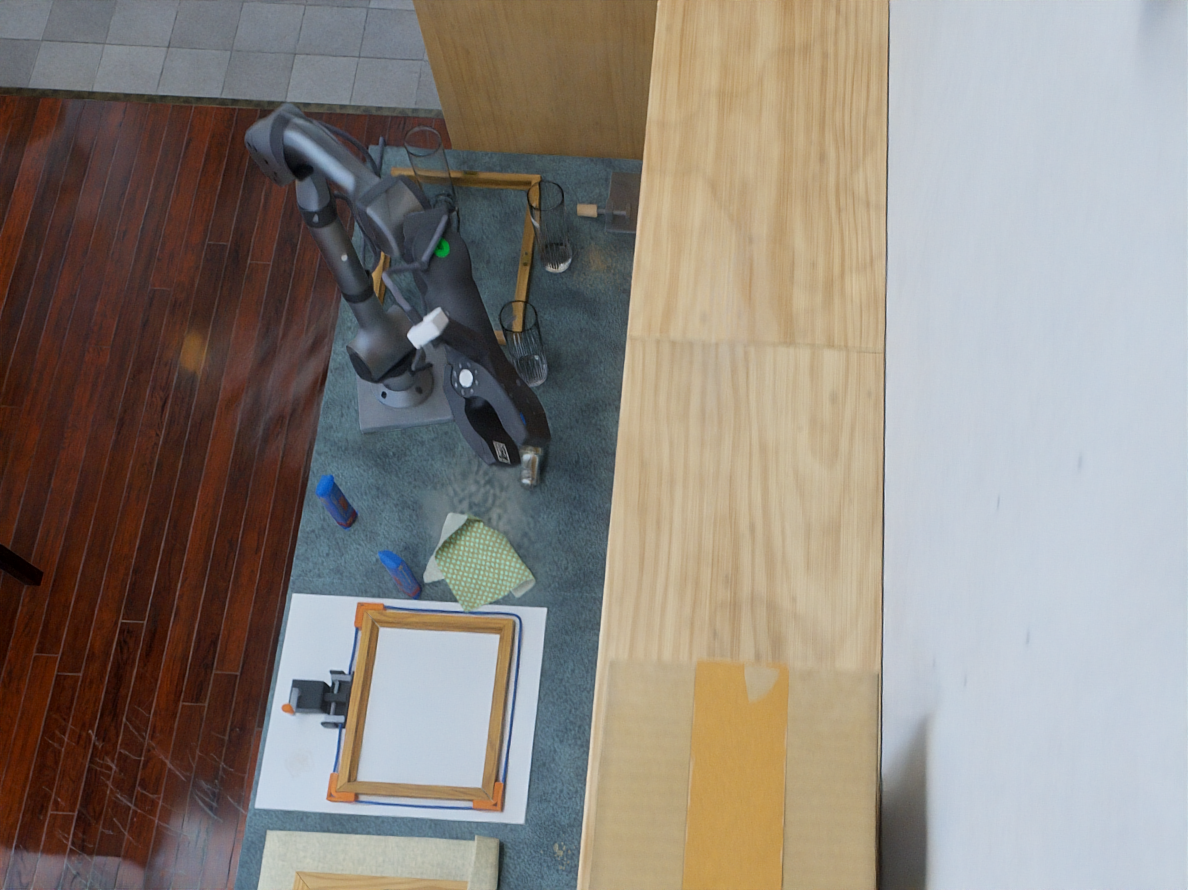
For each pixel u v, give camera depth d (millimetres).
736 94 782
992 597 414
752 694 482
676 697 482
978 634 432
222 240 2752
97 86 2888
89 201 2781
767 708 481
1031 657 360
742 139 770
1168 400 262
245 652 2435
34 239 2746
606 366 1665
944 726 483
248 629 2451
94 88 2886
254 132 1158
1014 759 373
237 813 2330
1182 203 261
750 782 471
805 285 735
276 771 1470
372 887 1414
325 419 1633
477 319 1129
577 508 1595
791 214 752
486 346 1116
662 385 712
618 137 1774
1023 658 369
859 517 686
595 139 1781
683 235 746
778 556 678
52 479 2554
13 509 2529
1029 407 380
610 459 1619
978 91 491
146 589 2476
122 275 2718
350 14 2969
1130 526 281
